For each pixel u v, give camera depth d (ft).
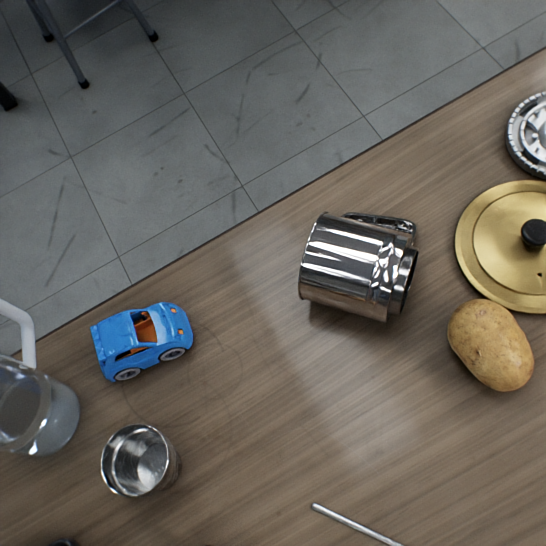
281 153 5.786
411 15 6.137
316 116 5.876
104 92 6.482
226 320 2.529
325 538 2.147
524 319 2.312
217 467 2.307
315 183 2.702
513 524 2.059
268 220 2.674
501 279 2.330
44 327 5.529
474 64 5.778
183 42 6.552
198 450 2.345
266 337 2.470
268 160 5.782
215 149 5.941
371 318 2.265
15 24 7.137
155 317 2.420
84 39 6.839
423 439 2.213
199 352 2.497
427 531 2.097
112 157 6.131
